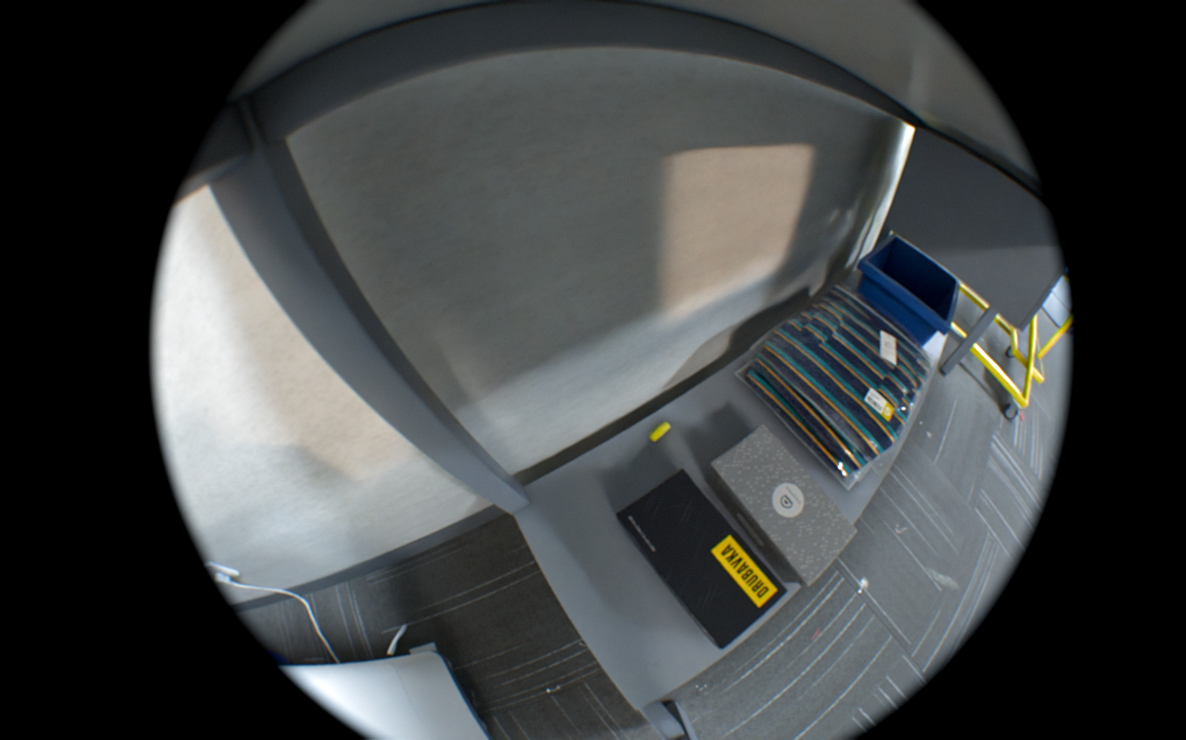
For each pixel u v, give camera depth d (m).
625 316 0.424
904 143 0.633
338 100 0.080
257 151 0.063
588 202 0.282
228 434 0.163
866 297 0.664
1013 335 0.565
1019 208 0.210
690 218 0.369
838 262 0.841
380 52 0.076
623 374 0.518
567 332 0.383
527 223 0.263
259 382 0.175
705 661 0.284
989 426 0.582
